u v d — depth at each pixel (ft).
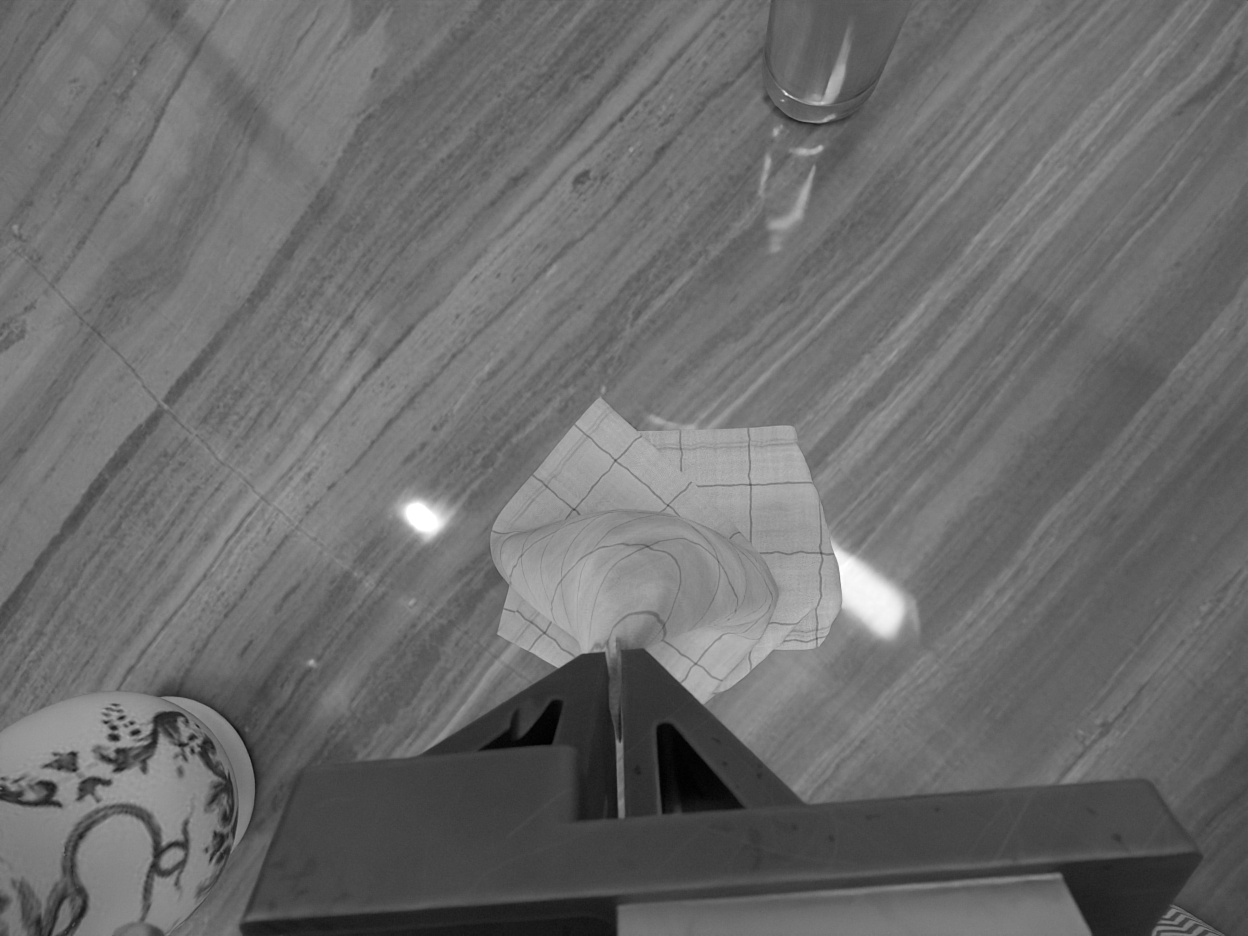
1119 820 0.214
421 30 1.535
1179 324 1.350
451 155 1.519
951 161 1.405
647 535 0.734
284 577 1.530
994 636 1.368
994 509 1.376
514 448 1.483
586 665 0.388
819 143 1.434
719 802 0.345
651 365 1.458
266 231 1.560
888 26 1.148
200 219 1.578
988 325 1.388
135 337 1.586
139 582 1.566
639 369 1.460
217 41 1.587
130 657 1.563
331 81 1.554
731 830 0.225
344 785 0.254
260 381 1.550
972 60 1.407
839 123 1.431
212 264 1.571
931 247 1.404
